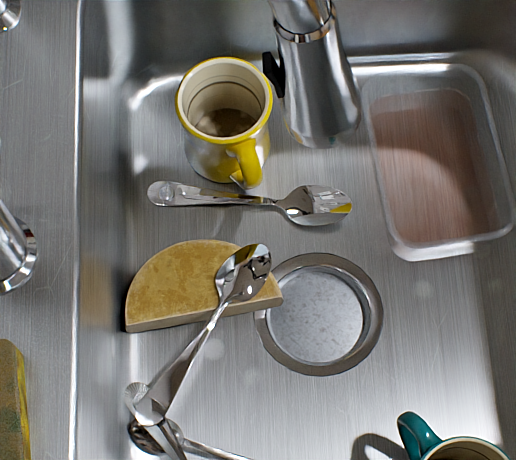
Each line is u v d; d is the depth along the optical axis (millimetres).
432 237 931
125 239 923
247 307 893
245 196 939
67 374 697
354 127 531
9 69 781
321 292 928
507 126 967
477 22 951
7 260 688
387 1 914
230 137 866
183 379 856
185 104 897
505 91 979
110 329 845
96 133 830
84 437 710
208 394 883
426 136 966
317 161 959
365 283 917
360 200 944
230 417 876
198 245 902
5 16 789
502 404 876
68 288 719
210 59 892
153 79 984
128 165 951
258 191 949
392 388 883
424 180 950
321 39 448
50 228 735
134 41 933
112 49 904
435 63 990
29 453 673
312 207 940
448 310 906
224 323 905
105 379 808
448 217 937
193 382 886
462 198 944
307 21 435
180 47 970
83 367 720
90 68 818
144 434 867
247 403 880
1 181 748
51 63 782
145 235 933
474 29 961
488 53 984
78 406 696
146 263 895
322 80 478
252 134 868
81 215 745
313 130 517
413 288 914
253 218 939
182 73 988
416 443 838
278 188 950
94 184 807
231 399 881
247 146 871
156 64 980
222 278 883
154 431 855
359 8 923
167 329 903
